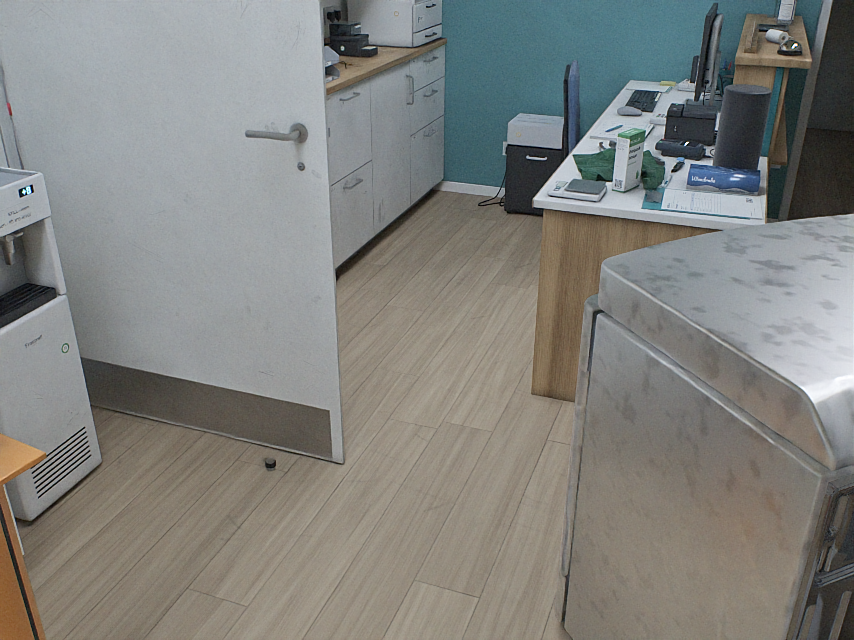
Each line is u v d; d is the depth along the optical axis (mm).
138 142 2380
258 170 2279
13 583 1440
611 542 1728
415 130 4510
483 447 2729
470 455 2689
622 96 4092
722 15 3842
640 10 4323
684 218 2539
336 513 2432
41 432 2347
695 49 4310
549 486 2549
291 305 2436
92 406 2938
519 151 4570
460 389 3051
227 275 2472
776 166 3281
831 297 1477
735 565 1376
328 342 2447
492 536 2347
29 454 1387
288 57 2106
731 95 2758
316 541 2326
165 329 2653
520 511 2444
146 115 2331
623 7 4345
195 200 2397
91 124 2411
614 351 1591
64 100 2409
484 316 3587
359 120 3823
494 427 2832
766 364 1262
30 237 2286
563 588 1969
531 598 2140
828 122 6542
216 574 2211
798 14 4083
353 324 3514
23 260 2333
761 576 1322
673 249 1677
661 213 2563
